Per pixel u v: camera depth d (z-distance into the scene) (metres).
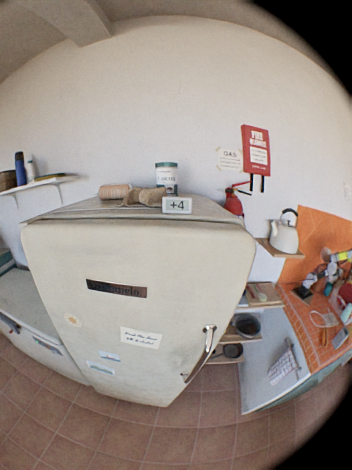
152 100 0.637
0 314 0.849
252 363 0.757
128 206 0.429
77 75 0.645
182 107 0.609
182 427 0.578
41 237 0.368
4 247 1.533
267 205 0.649
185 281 0.295
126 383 0.619
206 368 1.060
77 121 0.797
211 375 0.973
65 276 0.393
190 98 0.569
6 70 0.587
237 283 0.260
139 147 0.775
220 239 0.243
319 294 0.471
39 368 1.145
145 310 0.355
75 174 0.946
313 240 0.545
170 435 0.531
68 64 0.606
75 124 0.808
